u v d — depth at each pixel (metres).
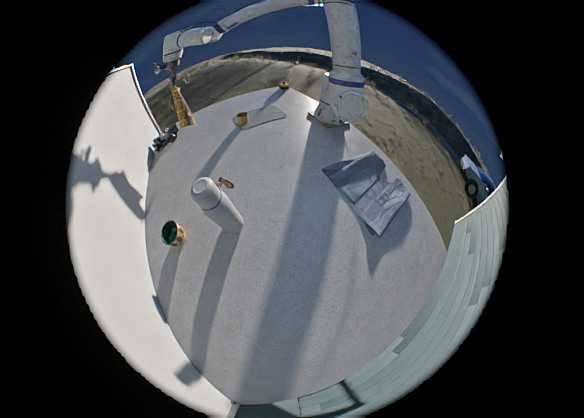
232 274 0.373
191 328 0.269
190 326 0.272
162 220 0.436
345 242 0.422
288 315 0.324
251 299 0.343
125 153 0.321
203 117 0.786
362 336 0.274
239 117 0.637
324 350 0.263
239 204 0.475
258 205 0.474
